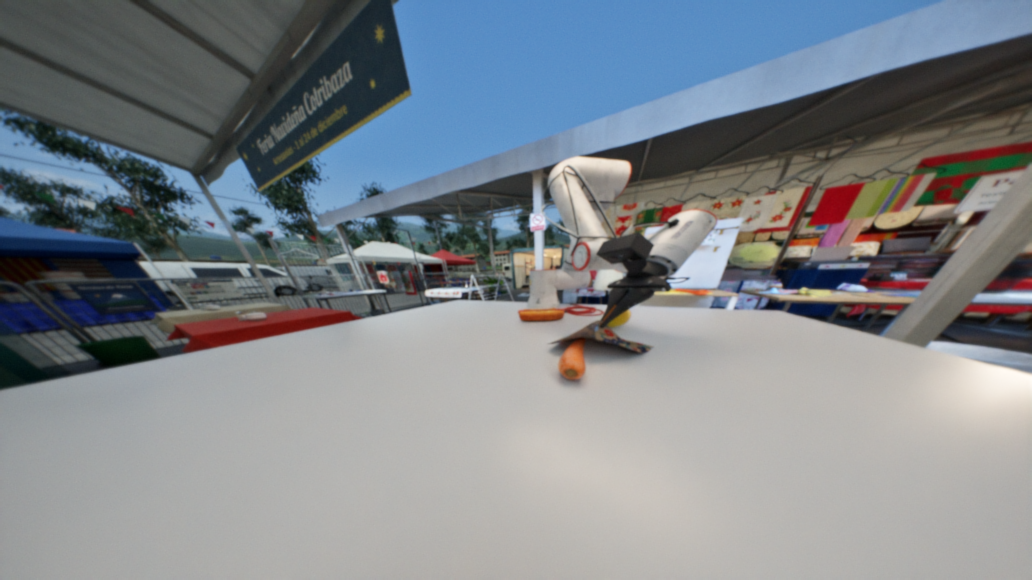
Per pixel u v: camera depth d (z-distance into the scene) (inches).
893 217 137.08
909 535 4.34
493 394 9.91
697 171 172.31
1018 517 4.58
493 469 6.12
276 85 49.44
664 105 47.26
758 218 115.08
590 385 10.40
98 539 4.74
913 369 10.89
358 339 19.50
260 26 39.64
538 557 4.20
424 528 4.74
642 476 5.76
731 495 5.21
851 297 53.72
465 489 5.57
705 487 5.42
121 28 41.33
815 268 107.38
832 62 36.72
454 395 9.93
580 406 8.82
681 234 12.53
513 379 11.24
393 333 21.16
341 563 4.21
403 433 7.64
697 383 10.26
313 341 19.35
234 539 4.66
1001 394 8.68
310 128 48.19
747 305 123.87
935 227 134.14
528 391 10.06
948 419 7.43
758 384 10.00
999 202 18.04
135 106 59.29
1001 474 5.50
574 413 8.40
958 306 20.23
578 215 17.61
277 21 38.72
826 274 105.08
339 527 4.82
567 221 18.59
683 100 45.68
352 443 7.25
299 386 11.26
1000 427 7.01
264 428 8.14
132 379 12.77
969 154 83.92
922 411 7.86
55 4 38.26
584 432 7.40
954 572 3.81
